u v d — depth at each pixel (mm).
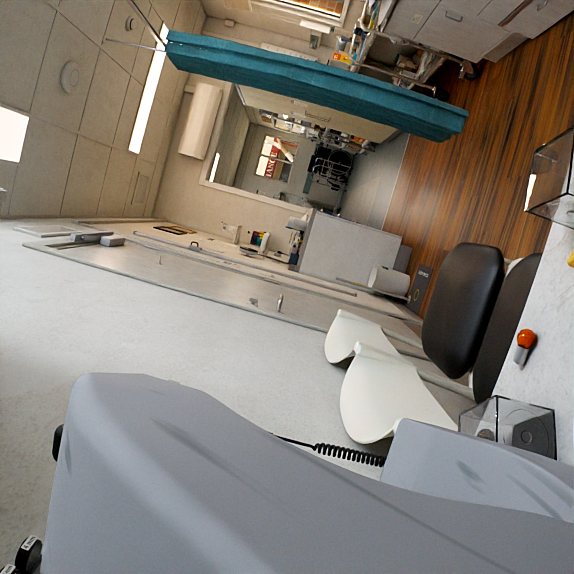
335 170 10040
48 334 966
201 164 4846
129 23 2893
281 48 4571
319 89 2519
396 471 124
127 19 2877
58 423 648
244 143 10246
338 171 10043
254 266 3148
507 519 50
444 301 1414
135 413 59
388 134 5369
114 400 65
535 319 518
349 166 10023
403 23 2510
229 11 4314
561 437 410
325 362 1389
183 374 985
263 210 4927
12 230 2000
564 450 400
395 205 4651
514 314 971
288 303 2214
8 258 1490
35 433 603
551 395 447
